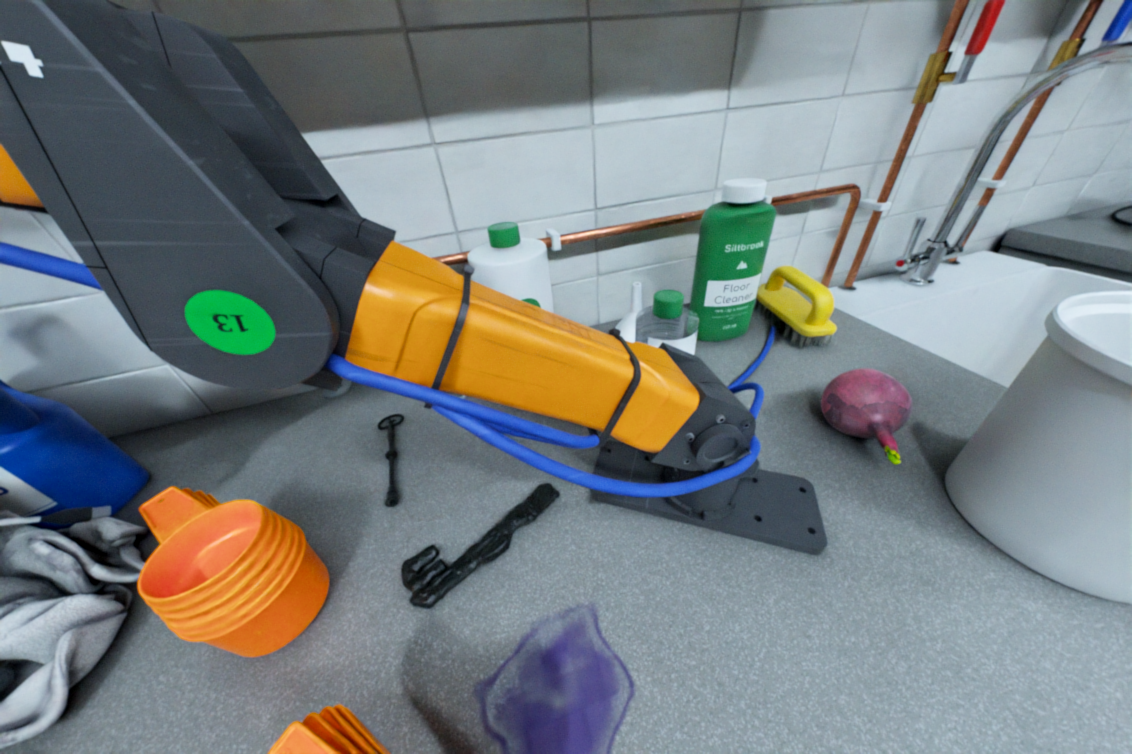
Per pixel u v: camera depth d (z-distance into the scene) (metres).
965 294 0.696
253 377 0.141
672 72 0.457
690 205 0.563
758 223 0.446
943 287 0.700
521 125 0.440
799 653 0.240
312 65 0.360
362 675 0.250
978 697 0.216
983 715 0.210
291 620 0.259
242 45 0.340
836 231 0.680
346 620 0.280
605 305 0.618
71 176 0.098
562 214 0.515
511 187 0.474
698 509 0.311
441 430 0.442
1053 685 0.217
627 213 0.540
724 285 0.491
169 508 0.263
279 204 0.132
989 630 0.241
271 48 0.346
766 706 0.220
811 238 0.671
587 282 0.584
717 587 0.276
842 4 0.473
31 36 0.084
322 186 0.168
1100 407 0.213
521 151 0.455
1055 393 0.234
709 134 0.512
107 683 0.260
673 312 0.350
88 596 0.267
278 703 0.242
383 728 0.227
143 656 0.272
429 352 0.171
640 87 0.455
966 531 0.293
